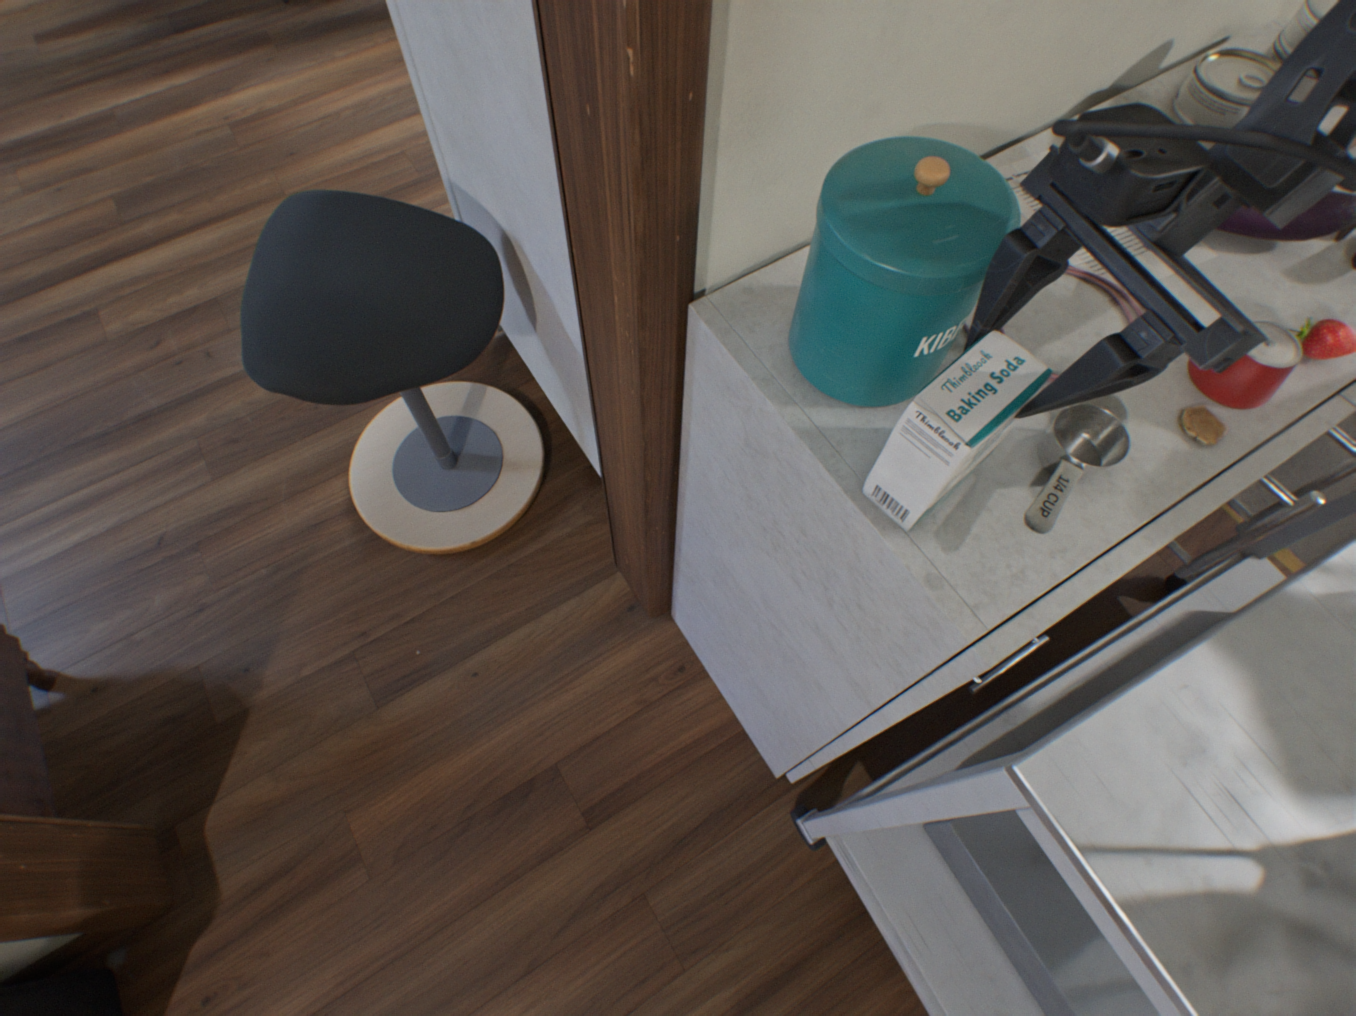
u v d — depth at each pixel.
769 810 1.225
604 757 1.266
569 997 1.108
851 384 0.539
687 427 0.765
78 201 1.914
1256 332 0.344
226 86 2.129
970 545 0.507
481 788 1.245
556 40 0.494
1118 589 1.397
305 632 1.374
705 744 1.274
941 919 0.960
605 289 0.659
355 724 1.296
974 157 0.470
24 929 0.914
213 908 1.167
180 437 1.575
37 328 1.718
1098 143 0.282
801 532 0.632
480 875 1.185
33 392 1.634
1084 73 0.711
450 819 1.223
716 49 0.455
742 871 1.184
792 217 0.637
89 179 1.952
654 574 1.174
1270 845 0.439
